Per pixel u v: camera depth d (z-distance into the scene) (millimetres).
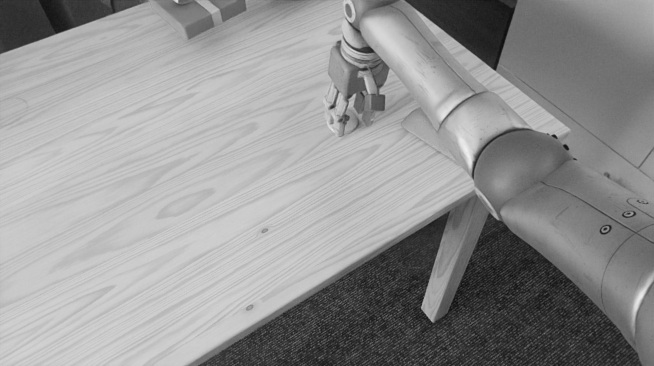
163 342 666
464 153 523
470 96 537
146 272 728
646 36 1324
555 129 872
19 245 760
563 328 1532
